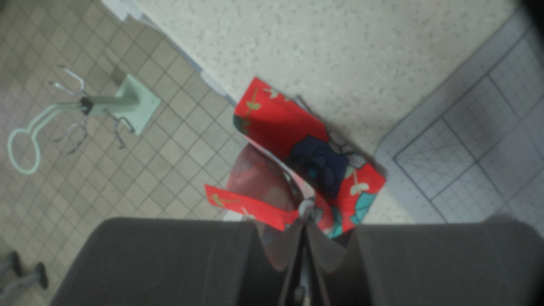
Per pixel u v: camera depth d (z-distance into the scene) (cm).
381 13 19.8
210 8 21.7
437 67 19.9
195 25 22.2
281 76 22.0
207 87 113.4
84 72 121.0
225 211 115.0
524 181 20.2
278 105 22.3
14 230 151.6
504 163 20.2
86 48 118.3
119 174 129.4
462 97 19.8
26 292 163.1
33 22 119.8
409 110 21.0
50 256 150.2
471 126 20.1
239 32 21.8
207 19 21.9
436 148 20.9
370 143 22.0
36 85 126.9
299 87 22.0
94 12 114.0
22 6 119.0
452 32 19.1
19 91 129.4
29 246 152.0
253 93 22.5
